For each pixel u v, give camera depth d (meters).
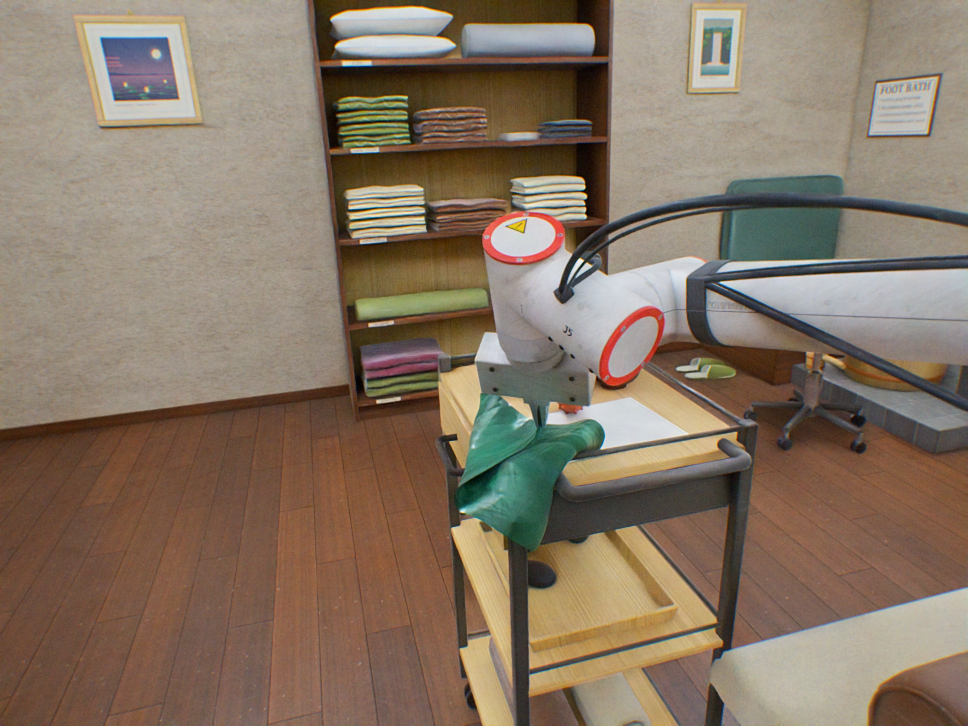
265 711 1.453
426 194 3.031
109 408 2.972
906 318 0.446
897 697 0.633
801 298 0.504
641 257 3.444
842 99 3.457
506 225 0.632
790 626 1.636
